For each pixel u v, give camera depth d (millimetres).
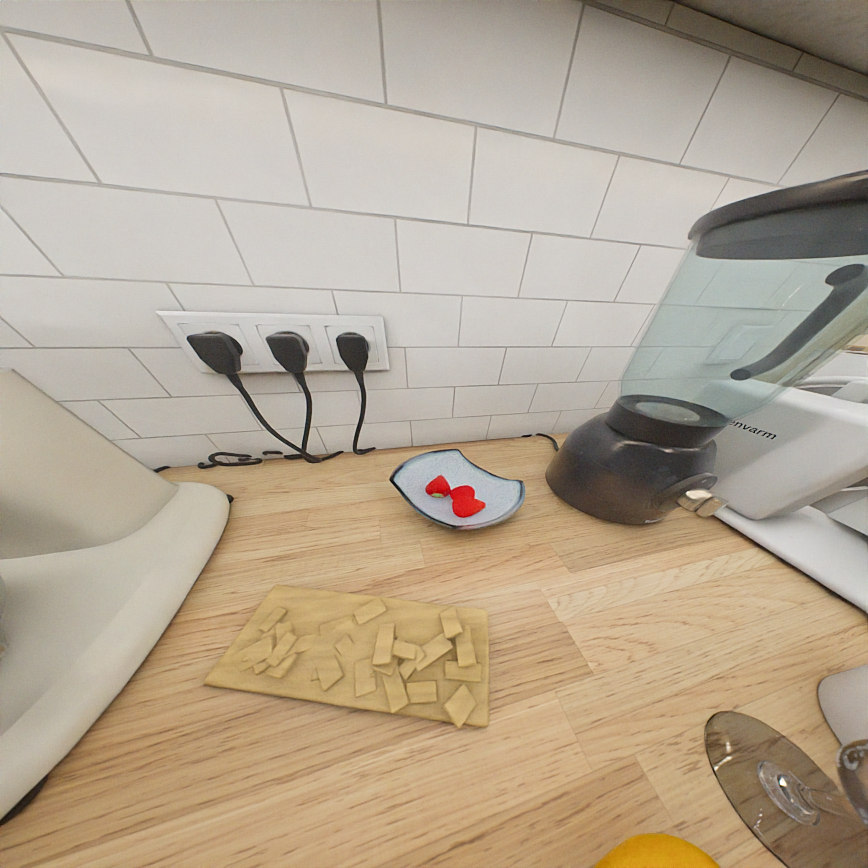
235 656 183
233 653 186
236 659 182
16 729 139
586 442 301
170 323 256
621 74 209
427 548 282
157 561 226
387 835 131
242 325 271
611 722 169
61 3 146
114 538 242
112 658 170
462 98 200
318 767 149
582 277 319
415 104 197
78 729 148
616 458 271
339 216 233
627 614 229
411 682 173
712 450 254
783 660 203
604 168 249
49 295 229
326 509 328
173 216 212
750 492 306
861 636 220
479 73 194
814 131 264
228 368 276
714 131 247
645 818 138
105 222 206
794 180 292
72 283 227
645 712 174
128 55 160
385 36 175
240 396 334
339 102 189
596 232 287
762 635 218
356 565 262
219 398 330
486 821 136
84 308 240
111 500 237
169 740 156
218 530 274
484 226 261
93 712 154
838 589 245
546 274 307
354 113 194
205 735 158
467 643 187
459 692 166
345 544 283
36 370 267
